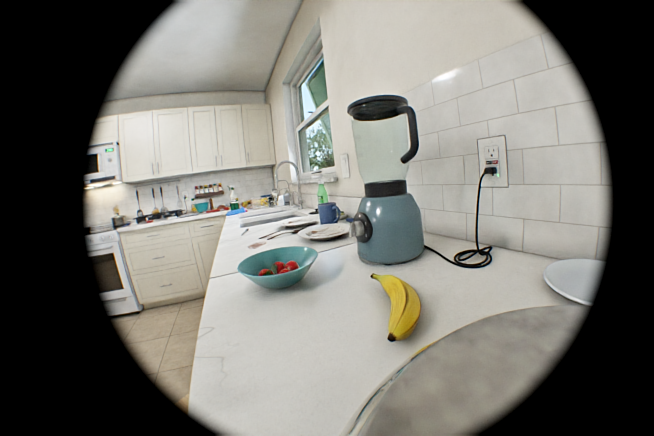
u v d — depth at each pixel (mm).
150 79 1805
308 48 1459
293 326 296
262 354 240
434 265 446
